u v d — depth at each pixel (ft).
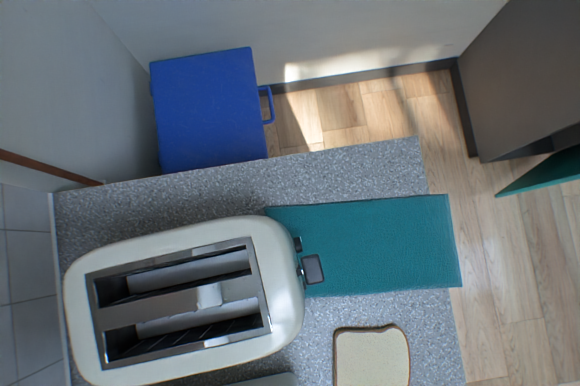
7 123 1.720
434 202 1.876
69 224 1.893
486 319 4.713
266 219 1.301
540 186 3.739
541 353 4.660
